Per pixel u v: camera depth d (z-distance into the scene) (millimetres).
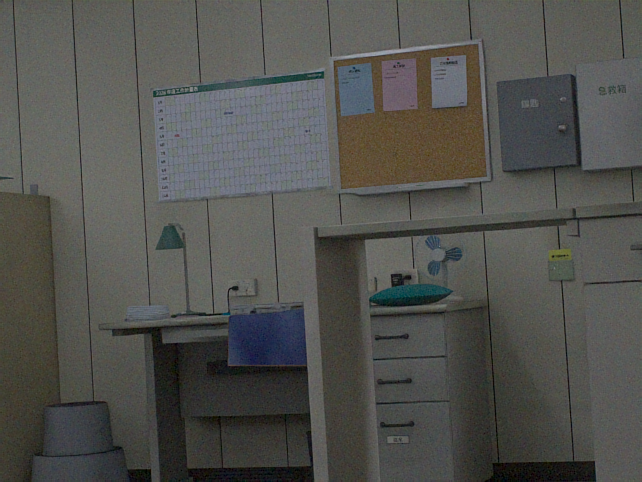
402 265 5838
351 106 5910
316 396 3596
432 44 5813
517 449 5669
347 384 3781
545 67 5660
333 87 5933
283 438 5995
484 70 5730
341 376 3737
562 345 5618
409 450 5118
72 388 6327
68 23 6366
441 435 5081
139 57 6248
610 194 5567
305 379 5820
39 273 6242
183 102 6172
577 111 5615
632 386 3359
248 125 6070
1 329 5915
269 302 6027
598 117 5449
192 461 6130
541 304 5648
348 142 5912
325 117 5957
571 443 5600
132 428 6227
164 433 5849
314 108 5974
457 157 5758
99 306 6290
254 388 5892
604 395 3380
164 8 6212
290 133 6007
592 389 3390
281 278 6011
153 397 5795
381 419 5155
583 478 5576
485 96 5721
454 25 5785
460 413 5224
